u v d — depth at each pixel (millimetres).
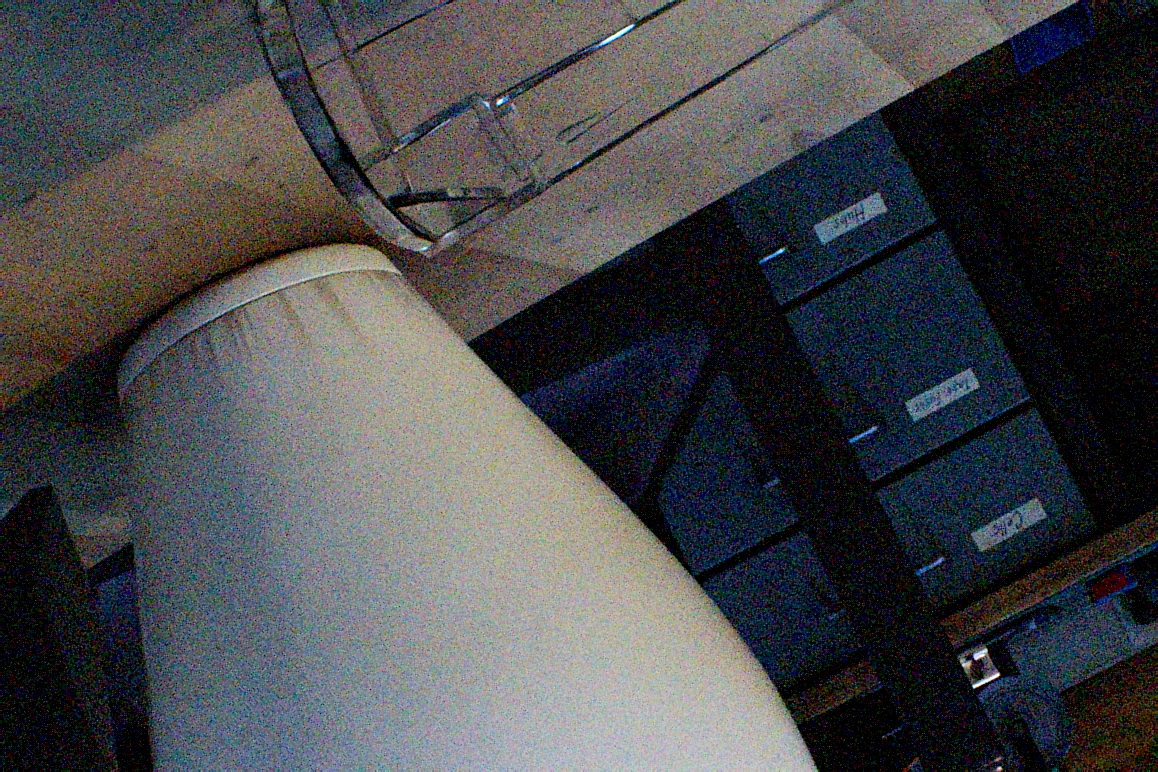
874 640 1341
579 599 350
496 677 337
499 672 337
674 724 345
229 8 280
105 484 459
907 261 2433
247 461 357
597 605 351
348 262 382
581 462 386
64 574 123
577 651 343
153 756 368
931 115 2441
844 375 2450
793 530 2977
